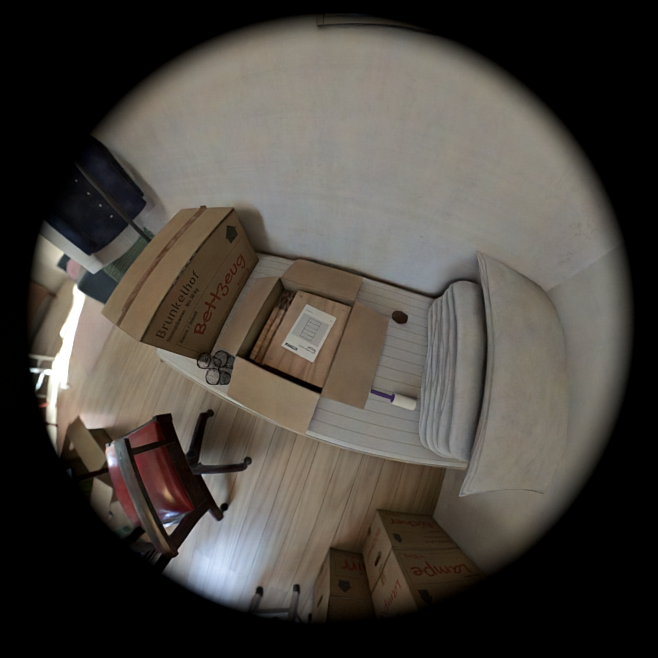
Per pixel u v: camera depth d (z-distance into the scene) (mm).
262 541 625
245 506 722
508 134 217
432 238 613
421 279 847
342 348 643
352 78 238
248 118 364
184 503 395
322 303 741
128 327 389
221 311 748
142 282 460
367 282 893
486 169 319
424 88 216
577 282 376
